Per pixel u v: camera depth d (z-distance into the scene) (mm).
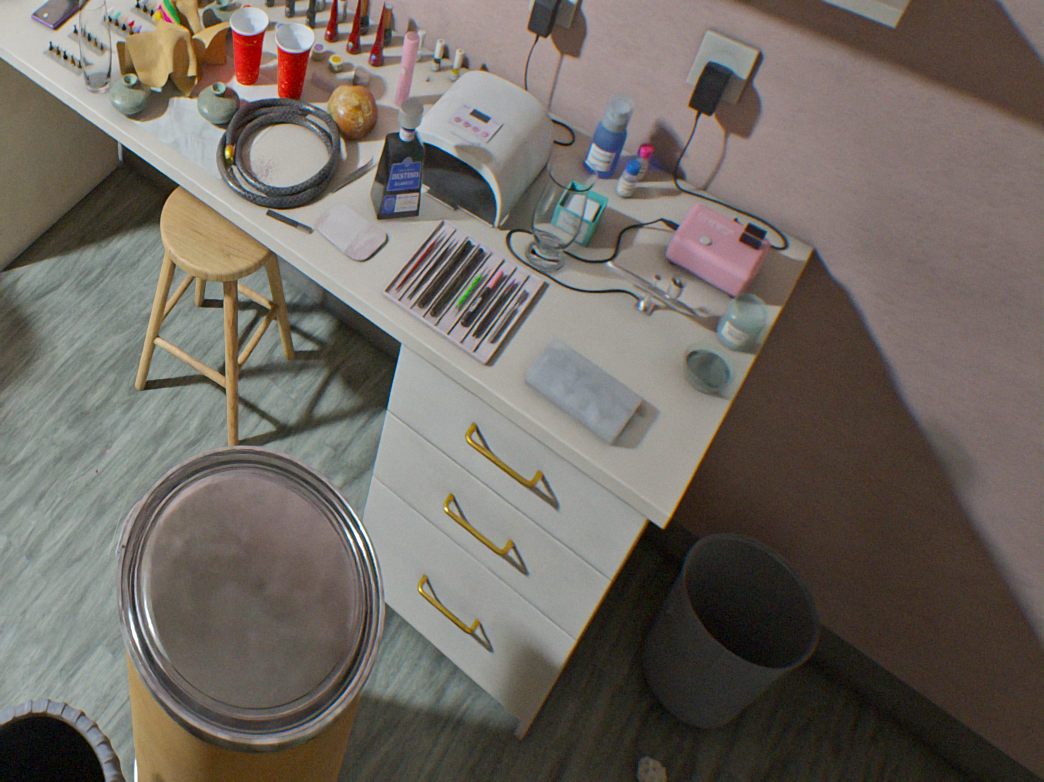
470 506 1621
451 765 1868
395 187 1594
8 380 2504
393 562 1886
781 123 1485
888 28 1322
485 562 1665
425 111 1799
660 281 1518
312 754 1342
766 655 1834
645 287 1466
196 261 2061
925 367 1500
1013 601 1573
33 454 2363
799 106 1454
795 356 1650
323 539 1420
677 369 1418
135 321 2591
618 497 1362
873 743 1836
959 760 1790
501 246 1586
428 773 1863
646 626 2001
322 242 1621
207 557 1417
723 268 1466
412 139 1550
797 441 1724
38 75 1963
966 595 1627
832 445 1678
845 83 1394
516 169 1588
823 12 1371
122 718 1968
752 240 1467
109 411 2422
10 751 1564
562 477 1426
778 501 1813
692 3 1498
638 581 2059
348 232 1623
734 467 1849
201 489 1485
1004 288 1368
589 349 1451
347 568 1390
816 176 1484
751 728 1868
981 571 1589
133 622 1383
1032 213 1301
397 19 1935
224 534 1437
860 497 1685
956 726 1761
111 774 1402
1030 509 1485
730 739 1859
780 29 1423
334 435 2332
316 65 1904
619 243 1571
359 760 1886
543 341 1466
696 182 1633
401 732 1911
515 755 1870
